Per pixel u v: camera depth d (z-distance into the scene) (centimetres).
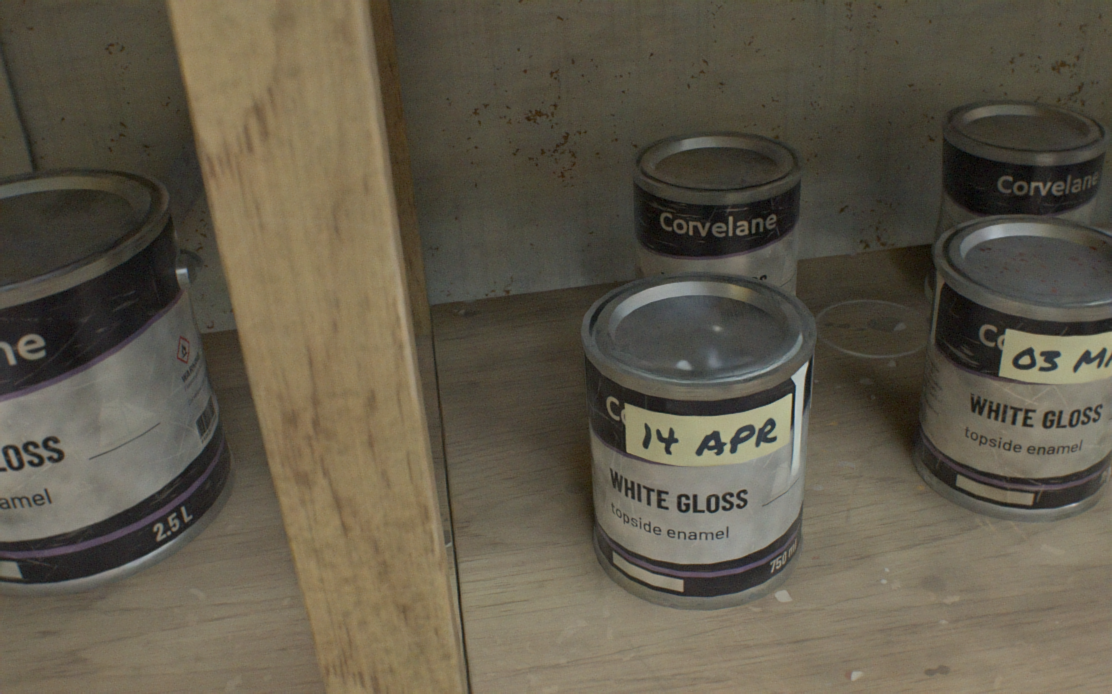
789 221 63.0
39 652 48.7
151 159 71.0
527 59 72.0
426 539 33.4
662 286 51.0
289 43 25.8
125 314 48.9
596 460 49.4
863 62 75.8
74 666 47.8
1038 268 51.4
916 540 52.4
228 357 71.3
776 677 45.5
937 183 81.2
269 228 27.9
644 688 45.4
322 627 34.4
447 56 71.0
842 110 77.2
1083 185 64.4
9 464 48.3
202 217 73.4
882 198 81.1
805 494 55.9
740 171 63.8
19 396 46.9
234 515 56.9
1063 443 50.7
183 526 54.6
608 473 48.4
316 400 30.5
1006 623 47.2
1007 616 47.6
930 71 76.9
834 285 75.4
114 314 48.4
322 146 27.1
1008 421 50.8
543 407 64.2
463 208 76.2
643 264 65.6
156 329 50.9
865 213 81.5
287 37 25.7
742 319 48.7
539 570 52.1
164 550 53.9
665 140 67.9
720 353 46.3
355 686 35.8
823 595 49.5
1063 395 49.4
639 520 48.0
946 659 45.7
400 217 68.3
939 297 52.1
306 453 31.2
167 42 67.7
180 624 50.0
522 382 66.7
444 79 71.7
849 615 48.3
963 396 52.0
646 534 48.1
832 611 48.6
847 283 75.5
